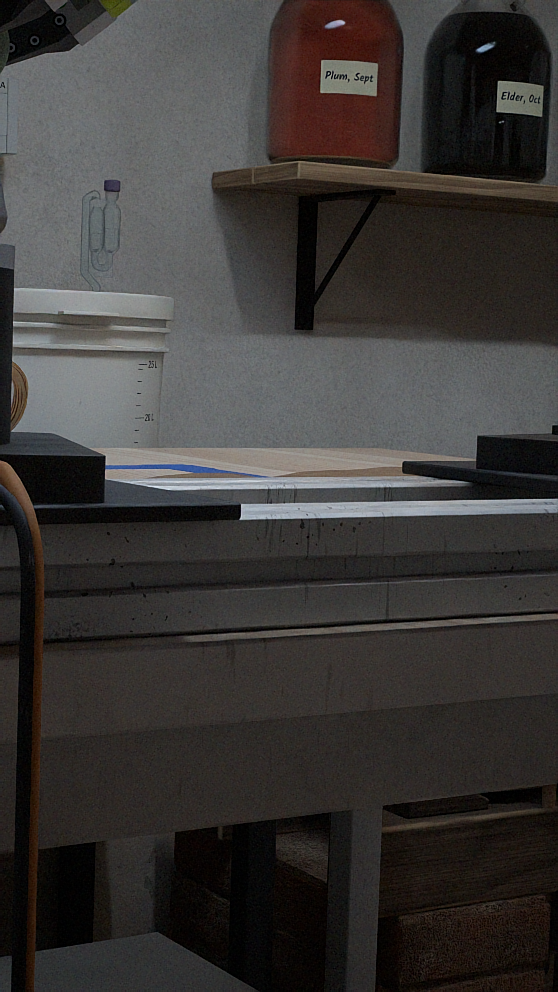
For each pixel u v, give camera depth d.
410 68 2.574
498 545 0.696
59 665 0.589
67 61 2.312
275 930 2.210
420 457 1.744
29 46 1.107
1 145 2.227
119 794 0.616
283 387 2.515
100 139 2.344
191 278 2.428
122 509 0.593
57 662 0.588
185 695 0.615
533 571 0.709
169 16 2.378
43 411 1.813
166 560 0.620
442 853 2.022
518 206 2.535
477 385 2.682
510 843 2.070
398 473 1.353
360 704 0.654
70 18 1.105
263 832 1.975
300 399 2.530
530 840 2.084
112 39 2.341
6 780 0.593
